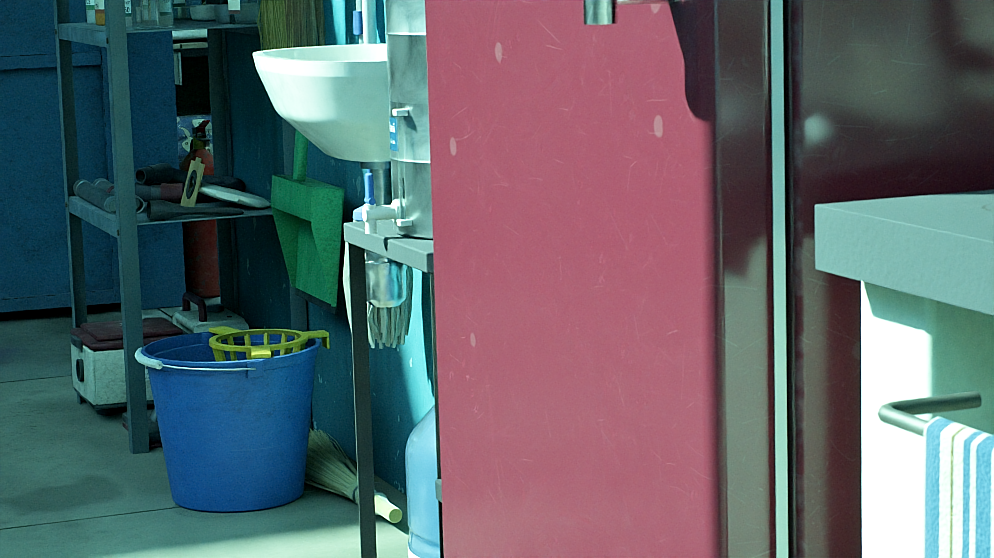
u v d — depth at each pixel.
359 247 2.890
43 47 5.683
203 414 3.744
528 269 1.690
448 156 1.832
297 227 4.171
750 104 1.405
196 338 3.986
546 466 1.691
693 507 1.459
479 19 1.741
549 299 1.657
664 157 1.454
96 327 4.604
